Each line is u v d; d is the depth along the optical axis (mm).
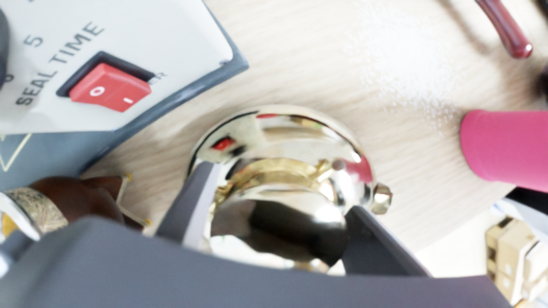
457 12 140
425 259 1158
